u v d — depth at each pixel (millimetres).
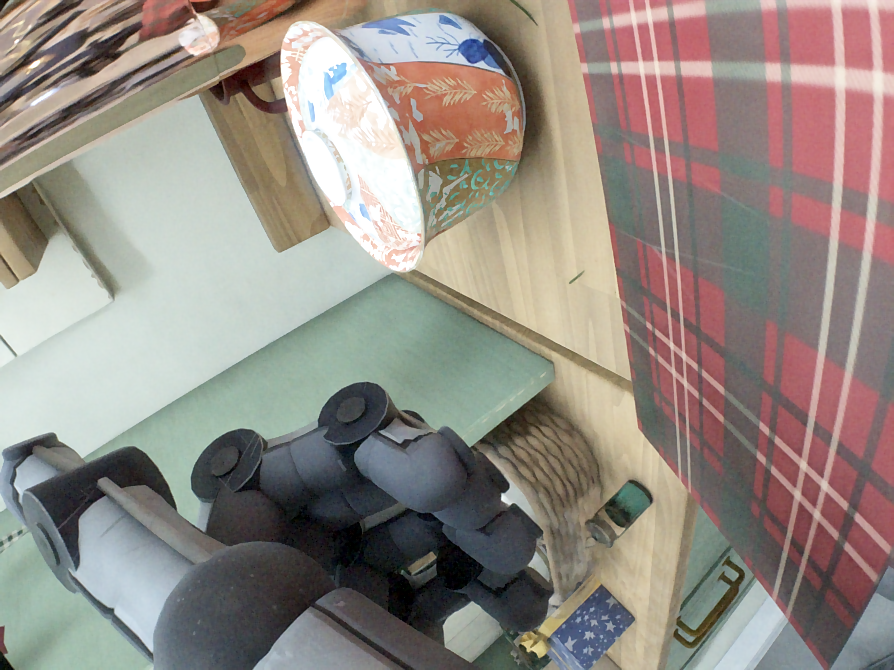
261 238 542
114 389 502
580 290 254
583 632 621
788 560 84
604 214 211
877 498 56
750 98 55
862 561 62
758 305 70
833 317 55
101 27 173
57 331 430
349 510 99
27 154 184
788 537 82
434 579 110
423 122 169
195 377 554
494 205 275
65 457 75
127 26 179
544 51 187
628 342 131
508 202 263
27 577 376
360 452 83
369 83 153
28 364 439
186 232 492
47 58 166
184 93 223
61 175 403
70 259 417
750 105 56
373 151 175
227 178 496
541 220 248
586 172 206
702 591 753
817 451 67
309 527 97
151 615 51
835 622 73
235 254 531
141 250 471
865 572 62
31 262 322
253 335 579
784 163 54
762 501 88
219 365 567
